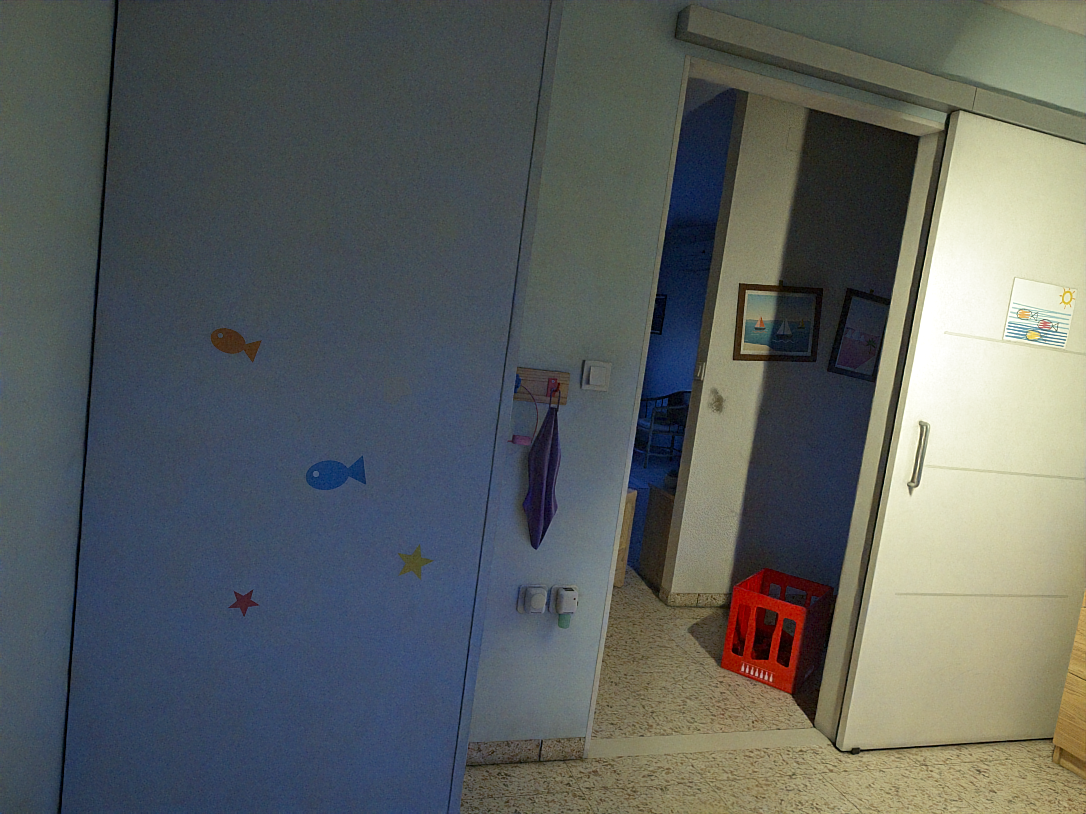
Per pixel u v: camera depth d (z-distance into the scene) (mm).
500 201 1049
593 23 2012
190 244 940
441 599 1104
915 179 2497
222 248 952
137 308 933
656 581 4004
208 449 980
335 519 1042
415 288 1030
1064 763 2659
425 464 1069
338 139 975
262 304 975
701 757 2413
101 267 915
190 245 940
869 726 2571
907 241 2505
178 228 934
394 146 997
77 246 826
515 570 2164
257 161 950
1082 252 2561
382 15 970
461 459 1084
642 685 2856
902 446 2446
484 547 1115
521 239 1067
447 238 1034
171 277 939
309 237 981
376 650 1085
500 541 2138
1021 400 2572
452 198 1029
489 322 1068
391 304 1024
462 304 1053
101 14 832
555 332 2101
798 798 2259
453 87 1009
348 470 1037
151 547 976
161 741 1013
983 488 2575
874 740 2587
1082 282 2580
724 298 3596
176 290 943
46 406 770
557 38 1042
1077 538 2745
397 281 1022
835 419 3885
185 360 957
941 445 2494
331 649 1065
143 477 961
